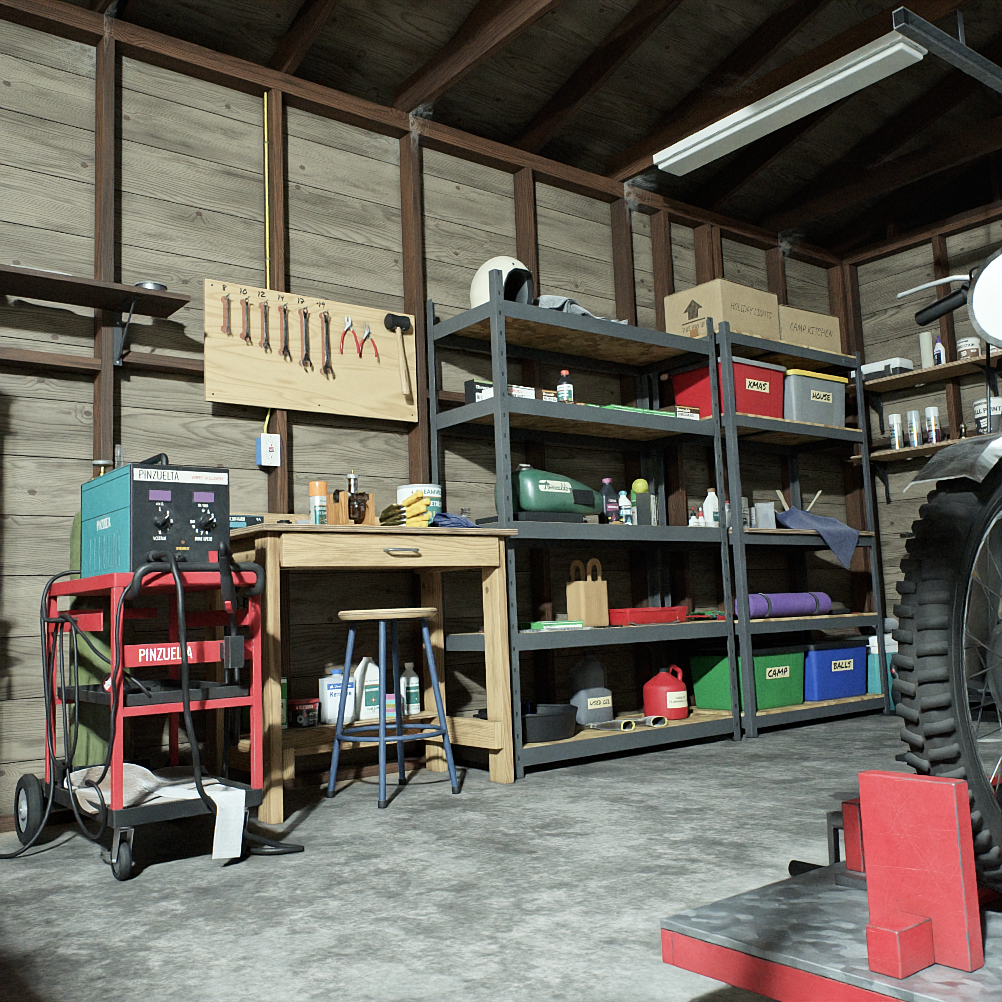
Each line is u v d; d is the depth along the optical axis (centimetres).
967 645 143.5
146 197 347.0
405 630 391.2
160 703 235.5
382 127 405.6
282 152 372.0
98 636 285.7
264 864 239.4
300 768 357.7
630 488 472.7
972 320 153.3
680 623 414.8
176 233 352.2
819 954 115.5
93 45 340.5
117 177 341.5
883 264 586.8
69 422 322.5
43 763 306.2
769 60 454.5
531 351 433.6
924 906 112.1
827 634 560.6
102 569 255.2
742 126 419.2
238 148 370.9
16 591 307.2
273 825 284.7
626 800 300.6
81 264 330.7
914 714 118.3
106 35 335.7
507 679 343.0
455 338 408.9
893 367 545.8
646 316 498.5
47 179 327.1
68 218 329.8
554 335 415.2
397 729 343.6
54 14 325.8
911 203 570.1
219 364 344.9
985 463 126.0
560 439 438.1
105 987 161.7
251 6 367.7
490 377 432.3
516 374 441.6
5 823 290.1
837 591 571.2
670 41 430.0
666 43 430.6
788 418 488.2
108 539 251.6
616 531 390.9
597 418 391.6
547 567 428.0
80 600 287.1
